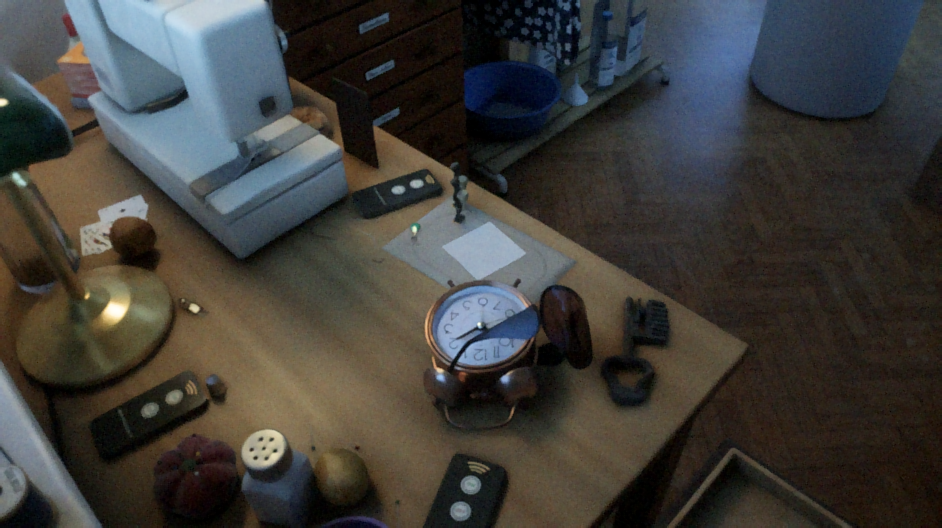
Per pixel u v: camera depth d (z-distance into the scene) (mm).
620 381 704
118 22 816
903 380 1550
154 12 717
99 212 934
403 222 892
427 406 693
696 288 1785
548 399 693
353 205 920
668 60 2620
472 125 2169
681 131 2284
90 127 1069
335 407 697
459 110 1821
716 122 2314
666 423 666
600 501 613
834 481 1386
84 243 891
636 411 678
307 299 803
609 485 623
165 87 960
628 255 1882
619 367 716
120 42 883
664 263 1854
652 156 2192
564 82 2387
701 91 2455
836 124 2284
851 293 1747
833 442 1450
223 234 833
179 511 592
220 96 723
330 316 783
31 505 322
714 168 2137
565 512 607
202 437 635
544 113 2101
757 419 1502
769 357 1619
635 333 734
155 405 697
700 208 2006
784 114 2335
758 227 1939
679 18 2868
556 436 662
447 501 611
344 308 791
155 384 725
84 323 737
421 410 690
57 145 542
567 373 714
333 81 924
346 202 925
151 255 869
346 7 1400
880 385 1544
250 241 838
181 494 589
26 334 752
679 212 1998
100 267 835
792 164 2137
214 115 741
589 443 655
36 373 721
